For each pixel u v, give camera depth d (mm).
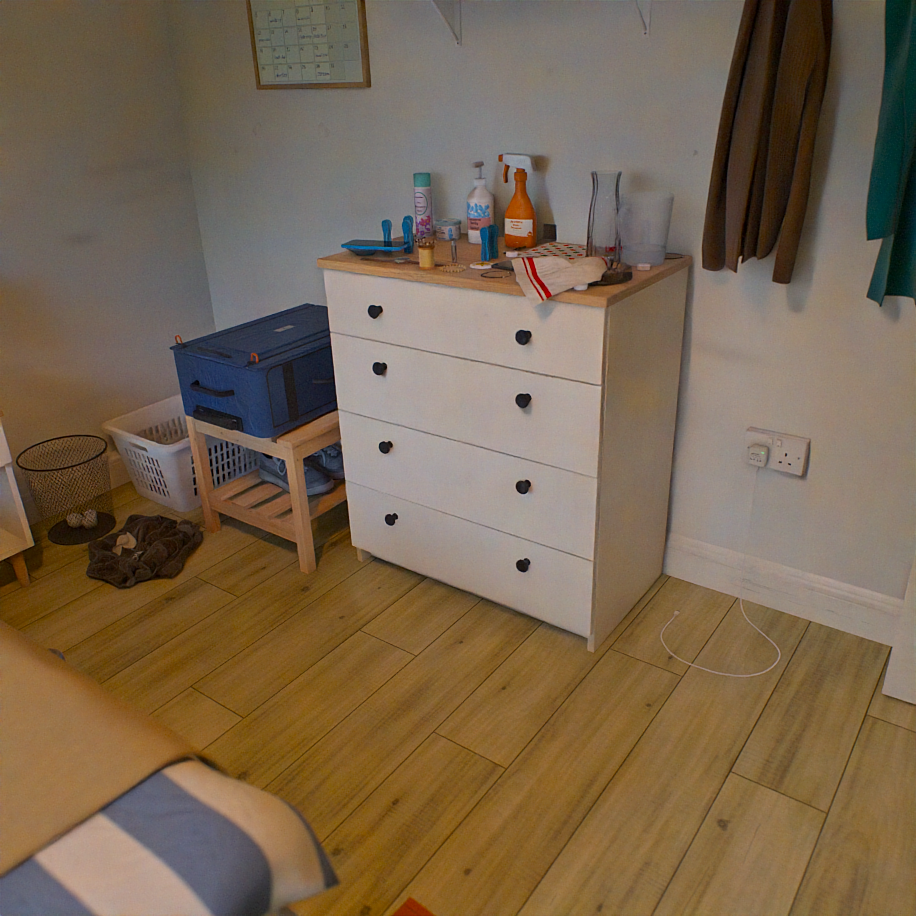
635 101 1920
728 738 1770
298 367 2240
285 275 2834
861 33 1612
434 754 1757
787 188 1707
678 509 2259
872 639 2048
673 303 1945
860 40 1618
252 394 2169
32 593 2356
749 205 1715
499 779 1689
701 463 2166
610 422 1802
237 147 2743
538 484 1921
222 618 2220
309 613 2229
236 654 2081
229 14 2549
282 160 2645
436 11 2133
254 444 2332
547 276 1738
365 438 2214
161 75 2750
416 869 1505
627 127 1954
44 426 2699
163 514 2758
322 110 2474
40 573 2451
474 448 1997
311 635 2141
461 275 1841
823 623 2111
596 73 1949
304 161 2591
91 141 2609
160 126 2790
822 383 1907
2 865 903
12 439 2621
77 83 2531
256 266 2904
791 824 1565
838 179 1732
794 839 1535
